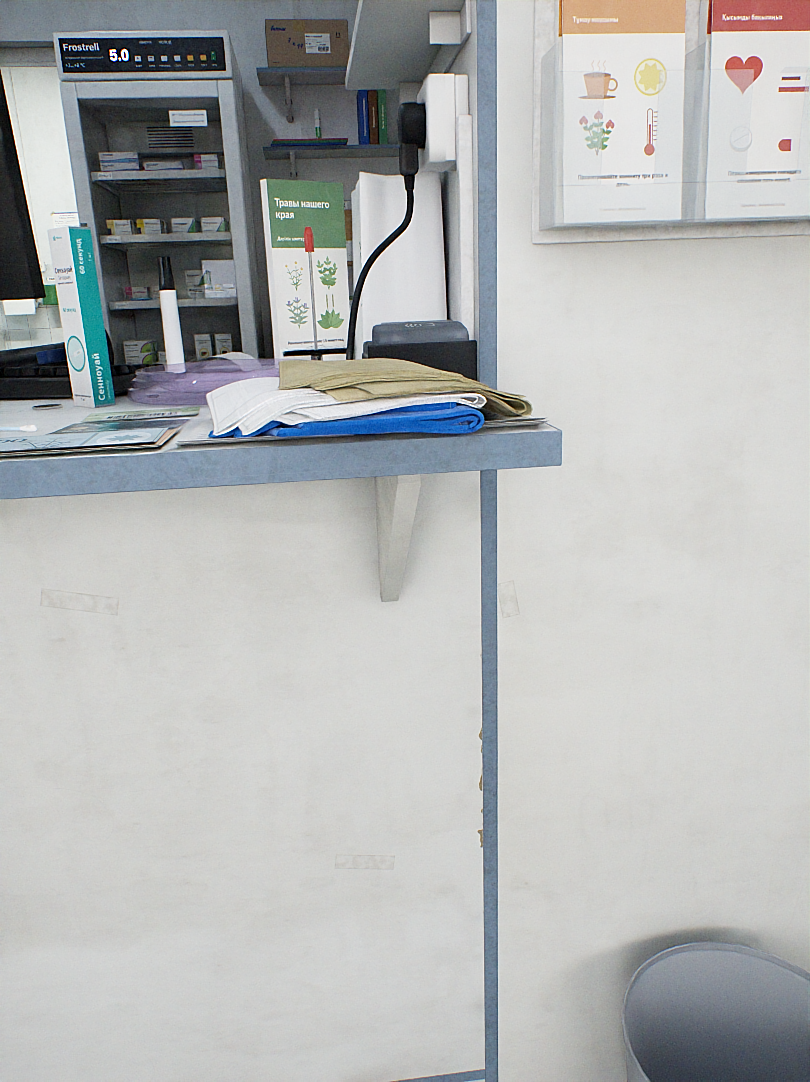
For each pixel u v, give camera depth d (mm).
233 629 756
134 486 465
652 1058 897
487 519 752
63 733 767
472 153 678
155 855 817
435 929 883
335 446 471
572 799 854
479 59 640
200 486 469
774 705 848
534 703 815
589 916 901
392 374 497
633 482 758
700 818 879
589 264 695
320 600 757
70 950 838
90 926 832
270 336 3737
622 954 923
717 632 815
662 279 706
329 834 832
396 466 479
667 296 711
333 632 768
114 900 826
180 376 922
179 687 766
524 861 870
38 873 808
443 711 806
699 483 766
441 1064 940
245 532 730
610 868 885
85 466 458
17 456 468
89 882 817
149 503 713
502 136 658
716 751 856
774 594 809
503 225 678
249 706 780
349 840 837
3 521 703
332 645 772
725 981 895
